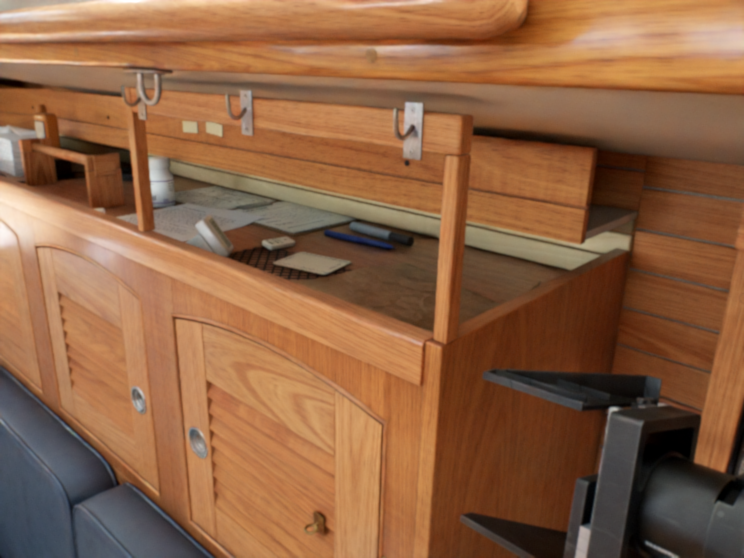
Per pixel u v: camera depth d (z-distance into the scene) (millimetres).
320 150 922
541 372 398
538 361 669
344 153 890
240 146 1051
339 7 329
